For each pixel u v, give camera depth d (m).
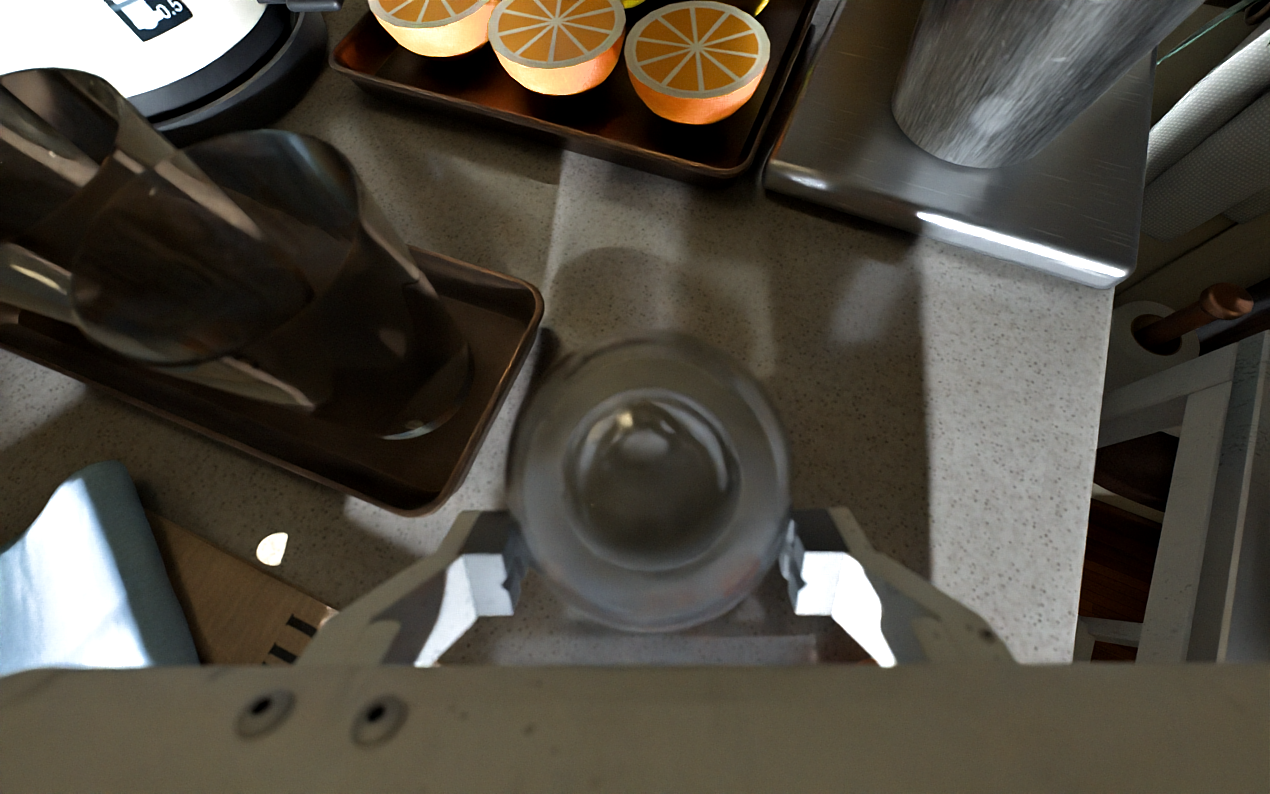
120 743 0.056
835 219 0.242
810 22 0.267
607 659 0.174
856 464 0.197
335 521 0.196
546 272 0.236
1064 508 0.188
